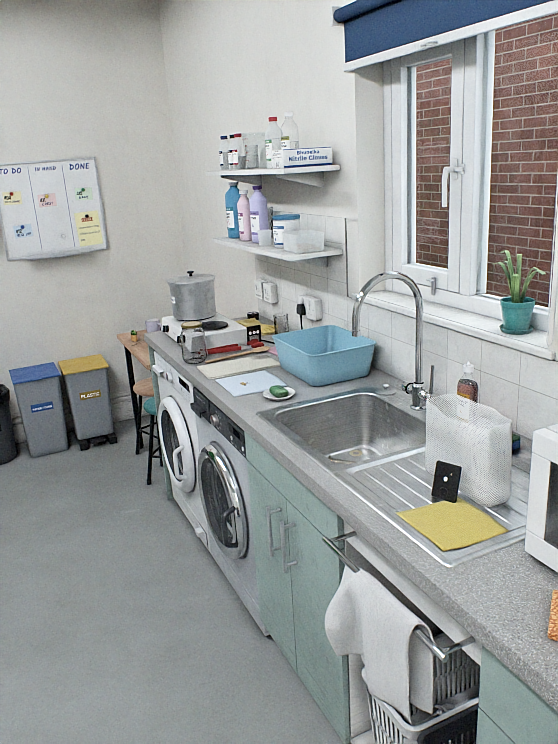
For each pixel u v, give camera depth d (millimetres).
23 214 3901
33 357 4158
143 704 2098
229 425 2240
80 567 2856
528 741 1047
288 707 2051
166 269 4376
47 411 3946
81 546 3017
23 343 4109
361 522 1403
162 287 4397
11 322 4046
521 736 1061
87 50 3822
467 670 1860
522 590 1148
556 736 982
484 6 1583
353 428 2171
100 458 3931
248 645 2329
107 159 4033
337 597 1406
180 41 3685
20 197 3869
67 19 3735
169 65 3945
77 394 3996
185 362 2614
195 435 2712
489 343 1813
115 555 2929
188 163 3960
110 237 4165
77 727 2024
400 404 2027
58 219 3993
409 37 1860
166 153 4175
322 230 2568
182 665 2254
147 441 4132
